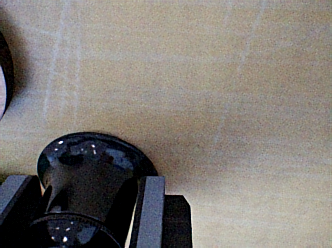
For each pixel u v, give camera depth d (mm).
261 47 88
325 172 109
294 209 120
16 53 96
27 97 104
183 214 98
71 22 89
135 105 102
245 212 124
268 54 89
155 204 95
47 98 104
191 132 106
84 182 102
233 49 89
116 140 109
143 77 96
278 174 112
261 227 127
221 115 101
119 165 109
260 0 81
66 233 92
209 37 88
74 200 97
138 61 94
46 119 109
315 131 101
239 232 130
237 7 83
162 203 96
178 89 97
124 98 101
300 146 104
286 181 113
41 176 120
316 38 85
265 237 130
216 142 107
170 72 94
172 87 97
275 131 102
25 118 109
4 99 97
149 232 86
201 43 89
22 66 98
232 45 88
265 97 96
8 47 95
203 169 114
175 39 89
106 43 91
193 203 124
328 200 116
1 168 123
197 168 114
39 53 95
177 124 104
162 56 92
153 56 92
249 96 96
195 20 85
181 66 93
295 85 93
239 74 93
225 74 93
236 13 83
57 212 95
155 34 89
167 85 97
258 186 116
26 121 110
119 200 104
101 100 102
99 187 102
